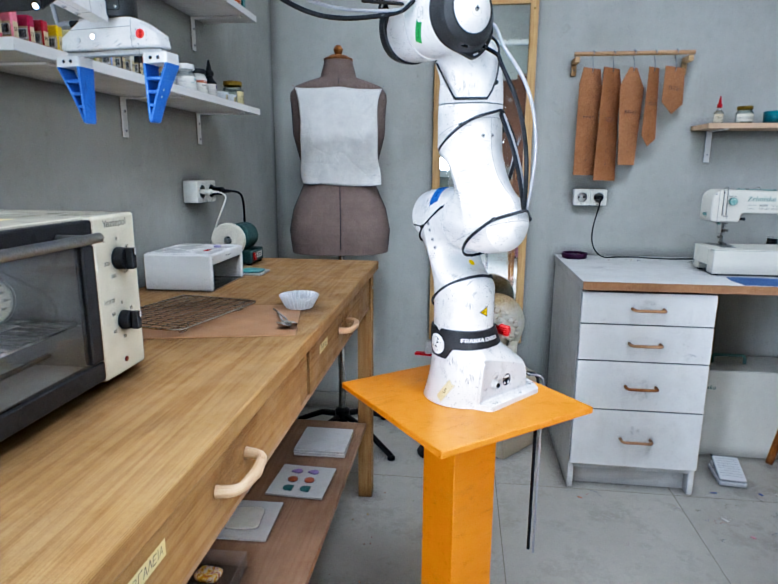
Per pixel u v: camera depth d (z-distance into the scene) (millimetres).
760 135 2238
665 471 1968
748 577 1575
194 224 1754
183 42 1651
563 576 1575
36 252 555
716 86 2222
